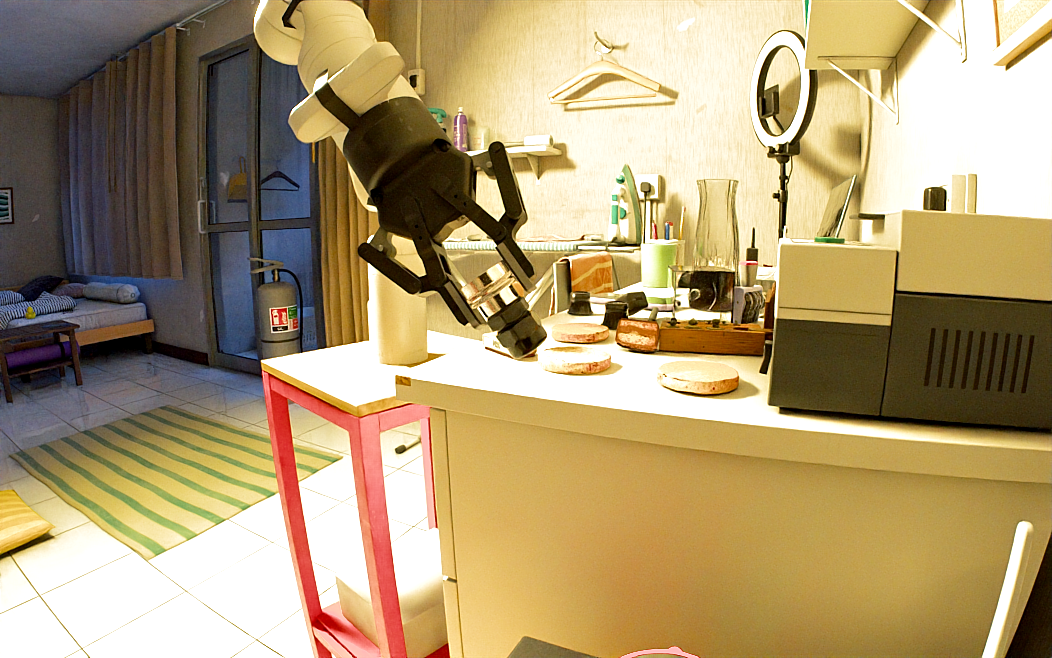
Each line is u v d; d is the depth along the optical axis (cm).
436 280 37.5
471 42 214.7
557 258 178.4
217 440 209.3
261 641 100.5
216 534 140.6
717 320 55.1
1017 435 29.1
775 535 36.5
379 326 83.1
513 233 38.2
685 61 180.1
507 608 48.3
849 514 34.0
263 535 143.1
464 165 38.1
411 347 84.1
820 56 107.1
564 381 46.0
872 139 136.2
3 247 378.0
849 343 33.9
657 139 189.2
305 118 33.4
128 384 281.8
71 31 272.2
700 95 180.0
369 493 66.3
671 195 190.3
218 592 114.9
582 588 44.3
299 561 89.4
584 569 43.9
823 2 78.7
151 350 359.8
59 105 376.6
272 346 255.4
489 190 221.3
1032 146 41.3
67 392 258.9
